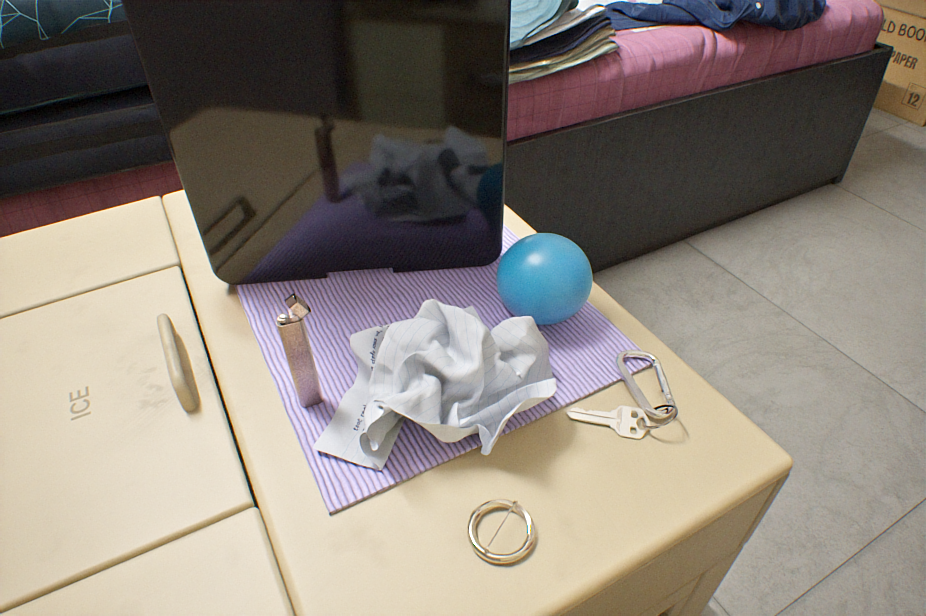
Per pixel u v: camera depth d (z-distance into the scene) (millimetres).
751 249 1480
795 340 1236
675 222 1435
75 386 417
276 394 409
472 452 372
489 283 492
